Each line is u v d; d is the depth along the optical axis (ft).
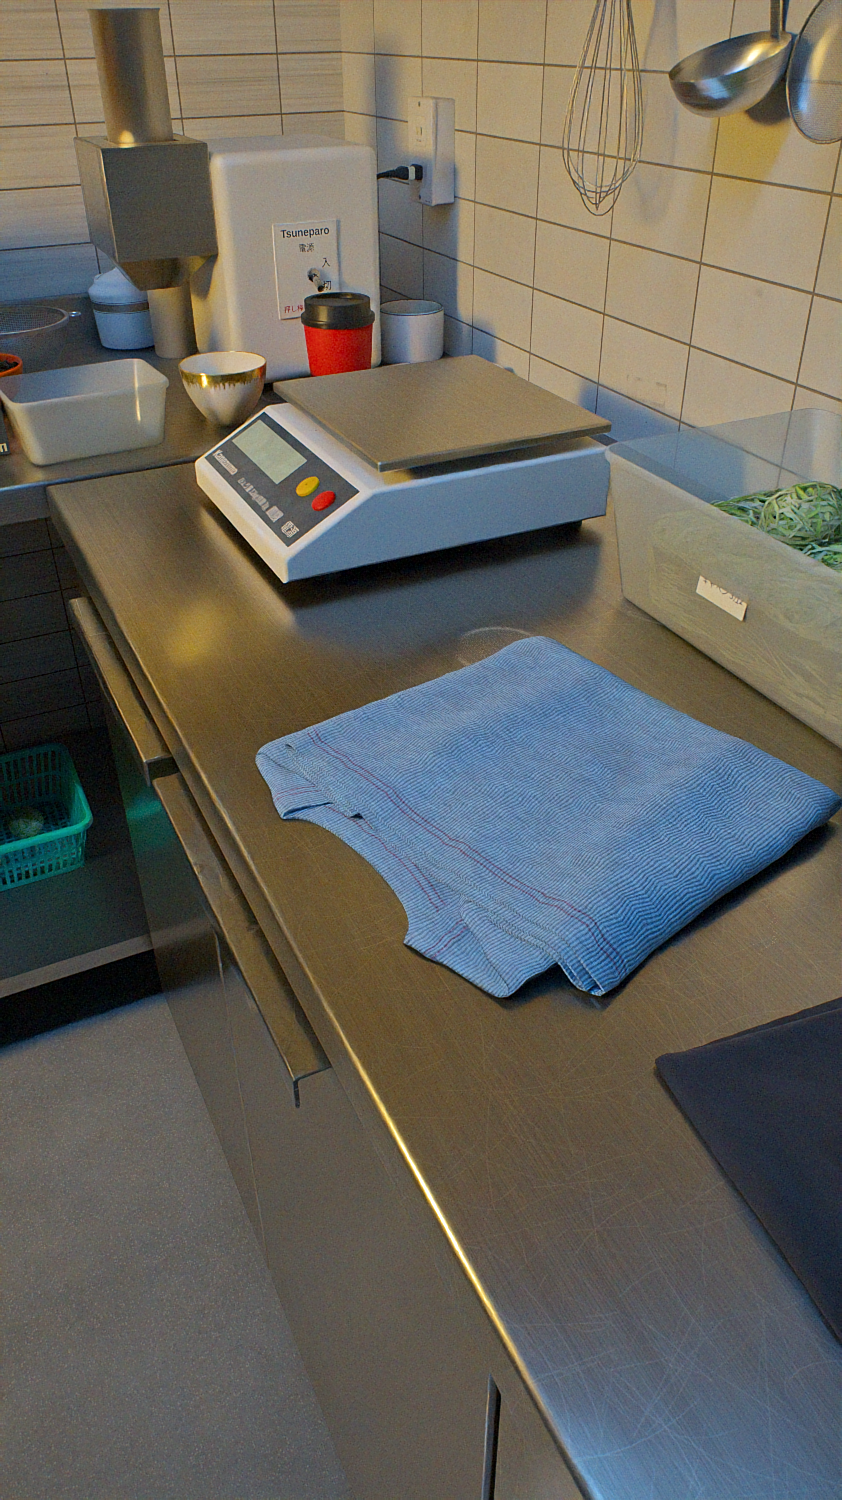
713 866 1.889
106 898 5.158
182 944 3.705
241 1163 3.770
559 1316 1.304
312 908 1.900
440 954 1.790
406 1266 1.824
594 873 1.855
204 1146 4.702
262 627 2.770
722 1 2.985
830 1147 1.477
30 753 5.664
